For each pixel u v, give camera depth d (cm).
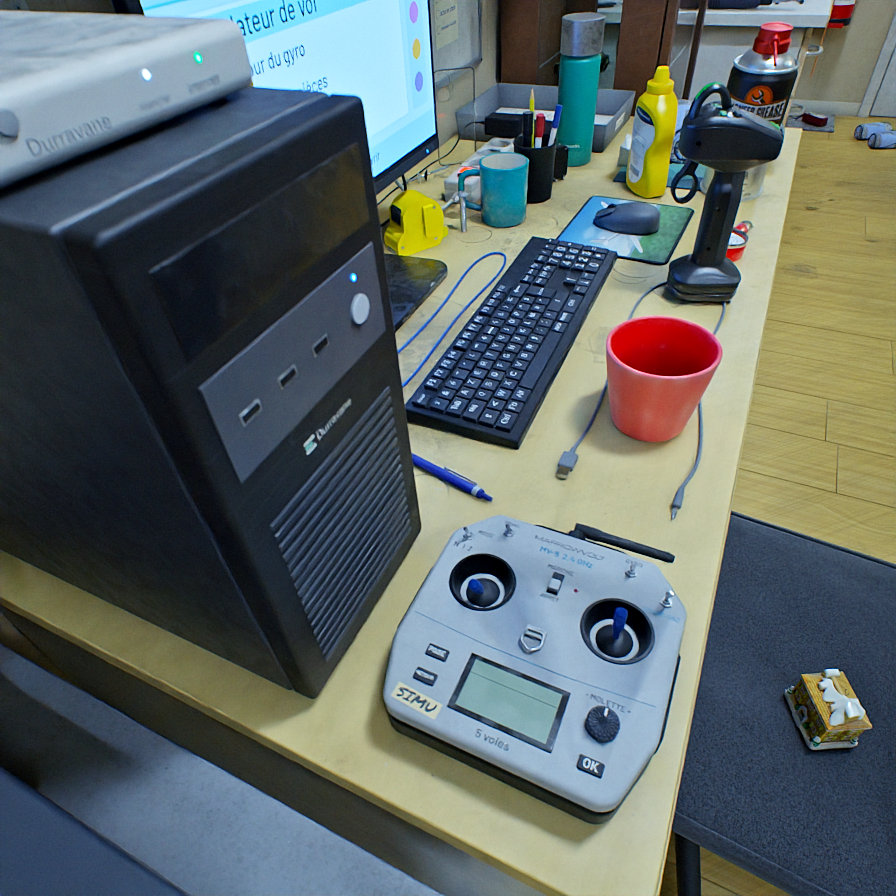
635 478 60.1
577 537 50.2
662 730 39.1
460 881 53.3
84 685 76.2
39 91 22.9
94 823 40.7
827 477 157.1
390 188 117.3
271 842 39.3
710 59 180.4
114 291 21.6
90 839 33.4
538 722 39.2
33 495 41.3
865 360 190.7
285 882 37.7
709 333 60.5
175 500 31.3
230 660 47.1
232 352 27.3
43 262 22.2
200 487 29.0
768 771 66.2
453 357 72.4
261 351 29.0
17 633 72.7
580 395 69.7
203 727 58.7
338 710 45.2
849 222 257.8
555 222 102.4
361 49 72.1
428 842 48.4
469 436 65.4
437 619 45.0
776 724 69.5
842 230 253.1
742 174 71.9
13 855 33.0
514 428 64.3
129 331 22.8
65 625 51.8
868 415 172.7
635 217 94.9
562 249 90.7
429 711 40.2
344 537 41.9
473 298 85.6
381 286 37.6
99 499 36.2
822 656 75.2
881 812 63.4
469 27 131.5
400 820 47.6
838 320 206.9
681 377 55.8
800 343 198.9
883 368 187.4
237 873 38.2
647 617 44.0
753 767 66.6
